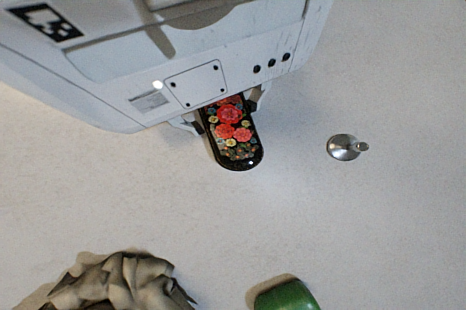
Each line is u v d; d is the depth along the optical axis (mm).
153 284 122
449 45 207
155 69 60
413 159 189
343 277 168
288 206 163
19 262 128
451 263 189
